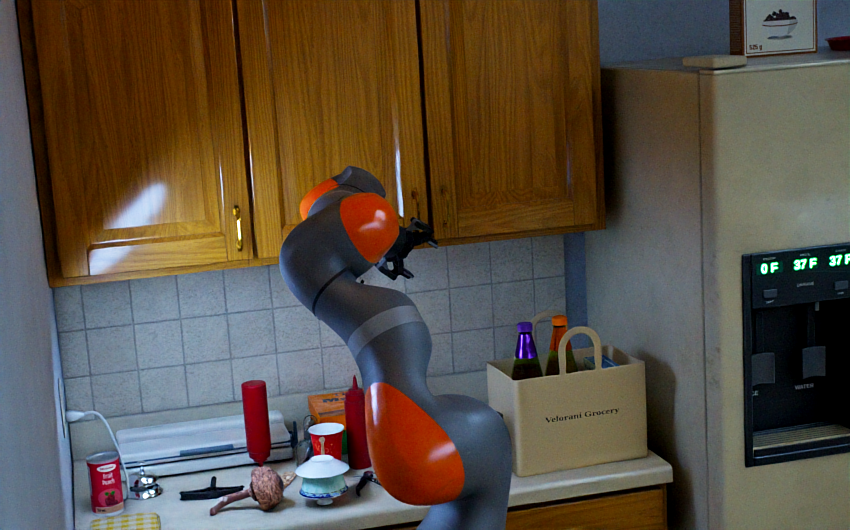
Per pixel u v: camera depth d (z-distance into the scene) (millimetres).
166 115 2875
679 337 2956
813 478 2878
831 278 2800
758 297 2767
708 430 2864
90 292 3209
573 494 2905
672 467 3068
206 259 2946
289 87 2927
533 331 3089
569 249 3491
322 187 2774
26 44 2802
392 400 2206
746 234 2743
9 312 1477
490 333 3468
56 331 3161
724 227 2728
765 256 2755
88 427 3249
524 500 2880
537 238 3455
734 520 2850
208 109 2901
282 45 2910
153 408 3293
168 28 2845
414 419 2180
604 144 3257
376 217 2373
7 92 2005
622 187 3177
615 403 2972
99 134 2849
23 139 2428
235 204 2940
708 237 2766
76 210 2862
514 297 3467
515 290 3464
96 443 3259
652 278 3064
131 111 2856
